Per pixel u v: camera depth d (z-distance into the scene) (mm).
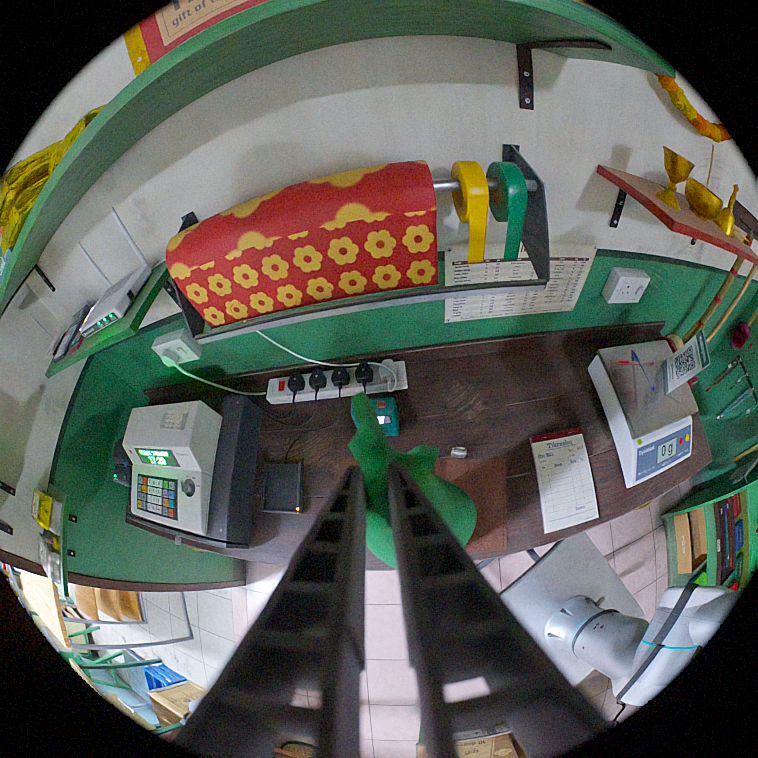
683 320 568
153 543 686
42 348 372
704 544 536
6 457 184
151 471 505
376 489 83
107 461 598
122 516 591
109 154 148
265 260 306
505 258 323
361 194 255
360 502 71
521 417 583
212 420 561
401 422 632
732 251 141
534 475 507
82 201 226
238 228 272
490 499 500
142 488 484
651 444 396
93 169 147
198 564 878
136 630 830
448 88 216
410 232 289
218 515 471
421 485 110
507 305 561
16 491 189
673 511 783
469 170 242
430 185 247
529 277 492
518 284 316
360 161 316
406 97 233
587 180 299
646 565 747
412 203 260
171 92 106
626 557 833
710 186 165
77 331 373
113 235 318
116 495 596
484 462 545
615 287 456
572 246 417
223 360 687
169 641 708
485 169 320
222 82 162
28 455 274
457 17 81
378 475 85
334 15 73
